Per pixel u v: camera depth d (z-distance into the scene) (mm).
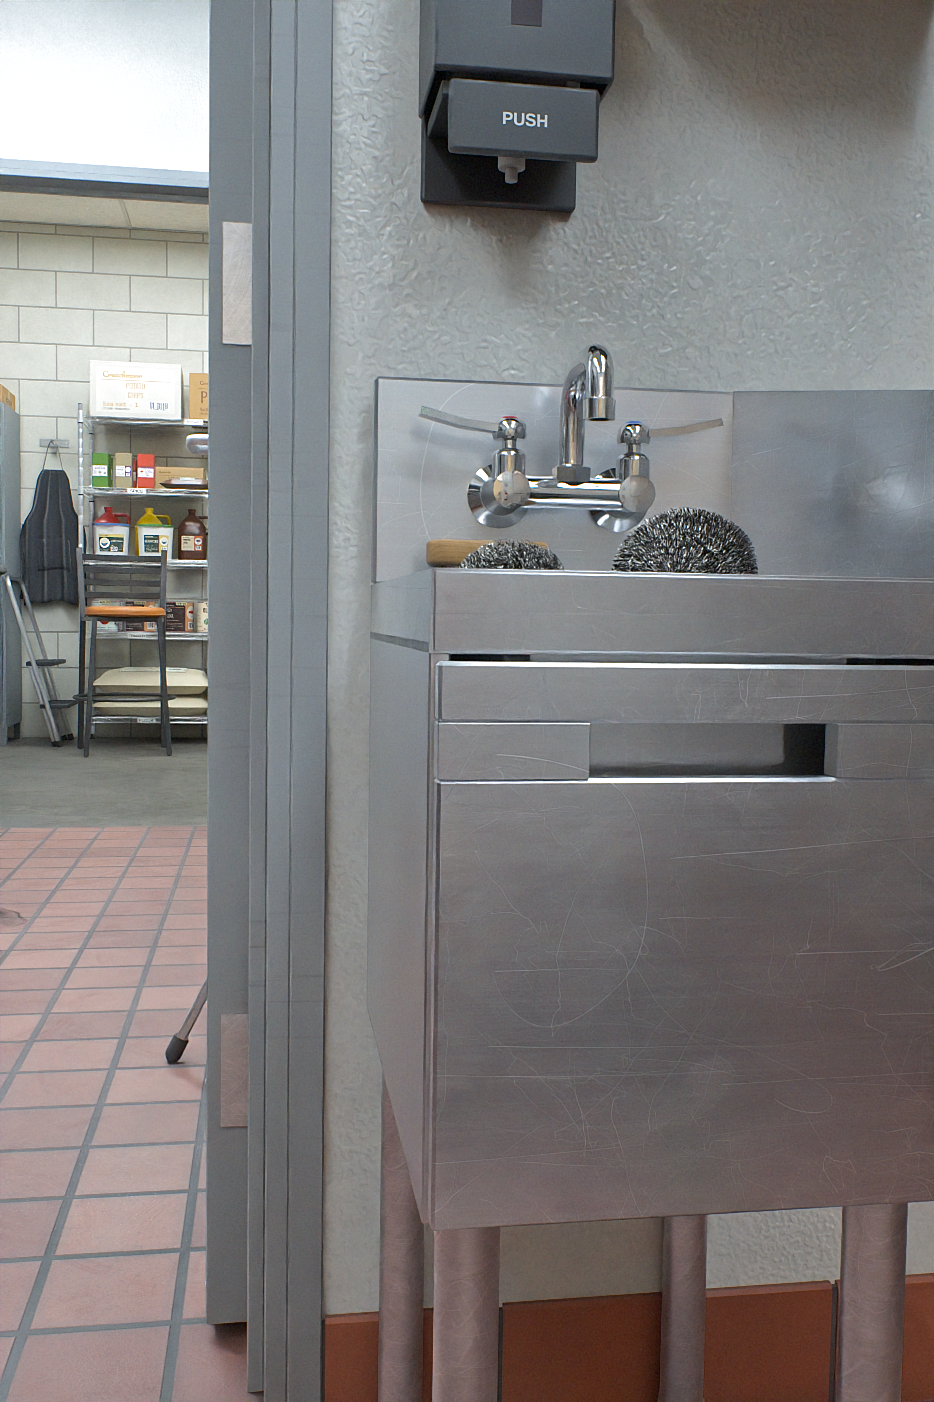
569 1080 691
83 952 2745
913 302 1145
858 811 707
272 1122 1095
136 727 7410
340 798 1094
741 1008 704
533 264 1090
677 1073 701
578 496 1014
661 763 734
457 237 1078
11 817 4519
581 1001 689
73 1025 2261
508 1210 691
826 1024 712
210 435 1229
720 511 1092
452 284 1080
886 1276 756
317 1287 1110
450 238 1077
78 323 7216
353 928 1103
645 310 1107
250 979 1178
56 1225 1525
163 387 6929
